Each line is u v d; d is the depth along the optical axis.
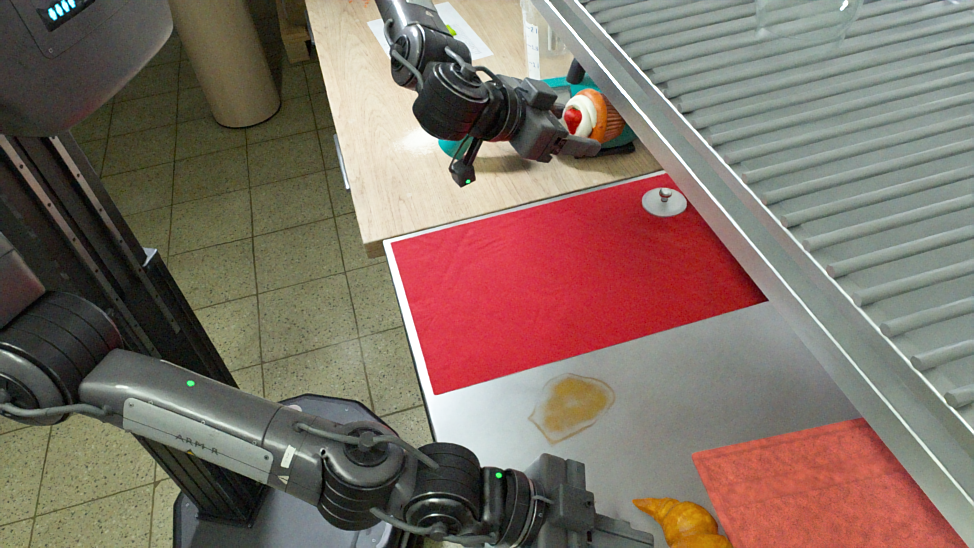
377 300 2.180
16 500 1.790
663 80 0.523
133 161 2.838
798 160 0.436
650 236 1.007
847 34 0.543
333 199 2.557
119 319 0.985
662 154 0.531
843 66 0.509
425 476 0.574
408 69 0.727
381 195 1.158
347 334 2.091
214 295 2.255
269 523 1.416
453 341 0.899
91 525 1.723
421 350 0.893
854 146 0.442
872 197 0.409
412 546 1.519
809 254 0.390
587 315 0.912
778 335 0.865
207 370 1.215
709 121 0.477
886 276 0.440
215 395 0.567
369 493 0.549
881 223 0.392
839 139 0.542
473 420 0.814
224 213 2.551
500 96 0.739
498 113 0.748
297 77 3.218
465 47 0.769
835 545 0.678
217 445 0.559
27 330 0.537
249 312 2.188
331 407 1.603
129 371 0.565
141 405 0.551
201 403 0.558
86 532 1.711
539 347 0.881
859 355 0.400
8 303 0.536
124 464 1.837
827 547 0.677
